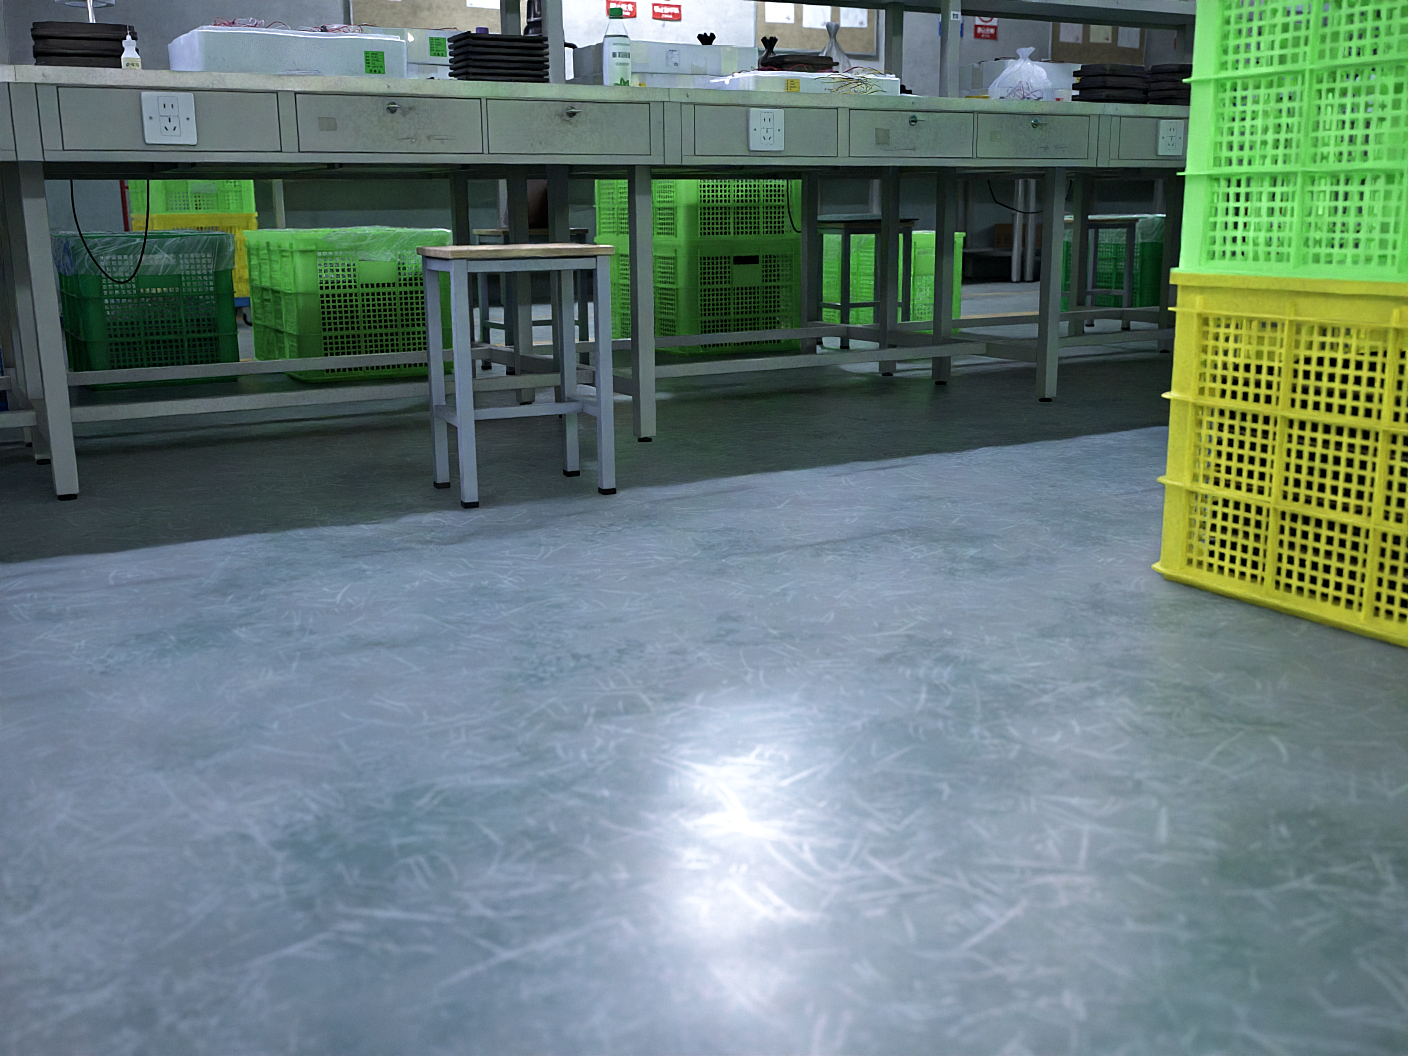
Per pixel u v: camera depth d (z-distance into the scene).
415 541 2.248
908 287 5.209
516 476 2.782
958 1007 0.930
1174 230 4.807
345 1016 0.927
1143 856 1.142
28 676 1.614
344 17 7.488
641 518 2.396
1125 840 1.171
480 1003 0.941
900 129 3.151
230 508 2.511
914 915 1.051
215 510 2.496
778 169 4.281
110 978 0.976
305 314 4.258
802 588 1.949
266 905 1.077
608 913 1.059
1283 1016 0.916
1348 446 1.756
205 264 4.249
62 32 2.689
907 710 1.476
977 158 3.274
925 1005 0.933
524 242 3.666
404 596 1.930
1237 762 1.331
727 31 8.608
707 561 2.102
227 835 1.198
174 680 1.595
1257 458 1.812
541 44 2.989
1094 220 5.571
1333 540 1.797
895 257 4.256
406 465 2.914
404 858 1.152
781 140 2.996
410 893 1.093
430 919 1.053
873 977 0.968
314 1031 0.911
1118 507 2.443
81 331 4.164
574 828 1.204
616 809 1.241
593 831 1.198
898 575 2.012
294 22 7.369
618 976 0.972
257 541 2.259
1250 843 1.163
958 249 5.691
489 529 2.326
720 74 3.592
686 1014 0.926
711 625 1.782
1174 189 4.776
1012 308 7.040
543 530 2.315
